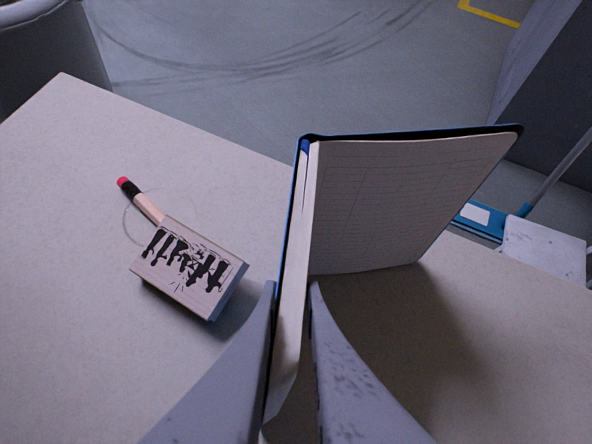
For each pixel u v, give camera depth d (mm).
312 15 1757
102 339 318
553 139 1321
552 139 1323
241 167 412
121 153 405
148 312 332
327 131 1440
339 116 1482
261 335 124
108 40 1549
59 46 947
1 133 402
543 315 367
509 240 994
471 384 331
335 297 355
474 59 1726
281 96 1501
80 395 297
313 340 134
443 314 358
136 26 1605
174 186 393
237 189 399
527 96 1242
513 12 1931
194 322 332
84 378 303
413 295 363
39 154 395
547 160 1393
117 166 397
